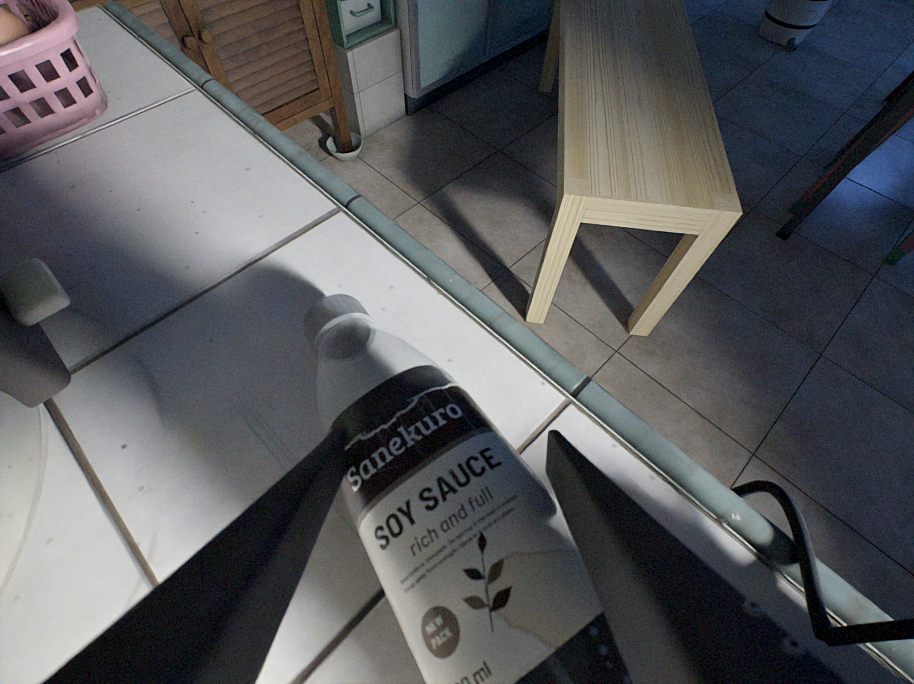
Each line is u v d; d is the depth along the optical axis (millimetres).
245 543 92
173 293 267
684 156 917
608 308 1273
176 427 225
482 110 1743
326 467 134
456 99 1777
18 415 190
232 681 75
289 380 239
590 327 1240
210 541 93
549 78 1762
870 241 1423
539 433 228
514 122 1707
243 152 333
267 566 90
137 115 354
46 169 320
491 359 248
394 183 1523
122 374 239
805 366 1188
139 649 67
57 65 308
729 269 1354
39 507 205
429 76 1603
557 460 143
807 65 1949
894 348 1222
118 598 187
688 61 1103
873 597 917
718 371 1176
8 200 304
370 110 1579
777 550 200
